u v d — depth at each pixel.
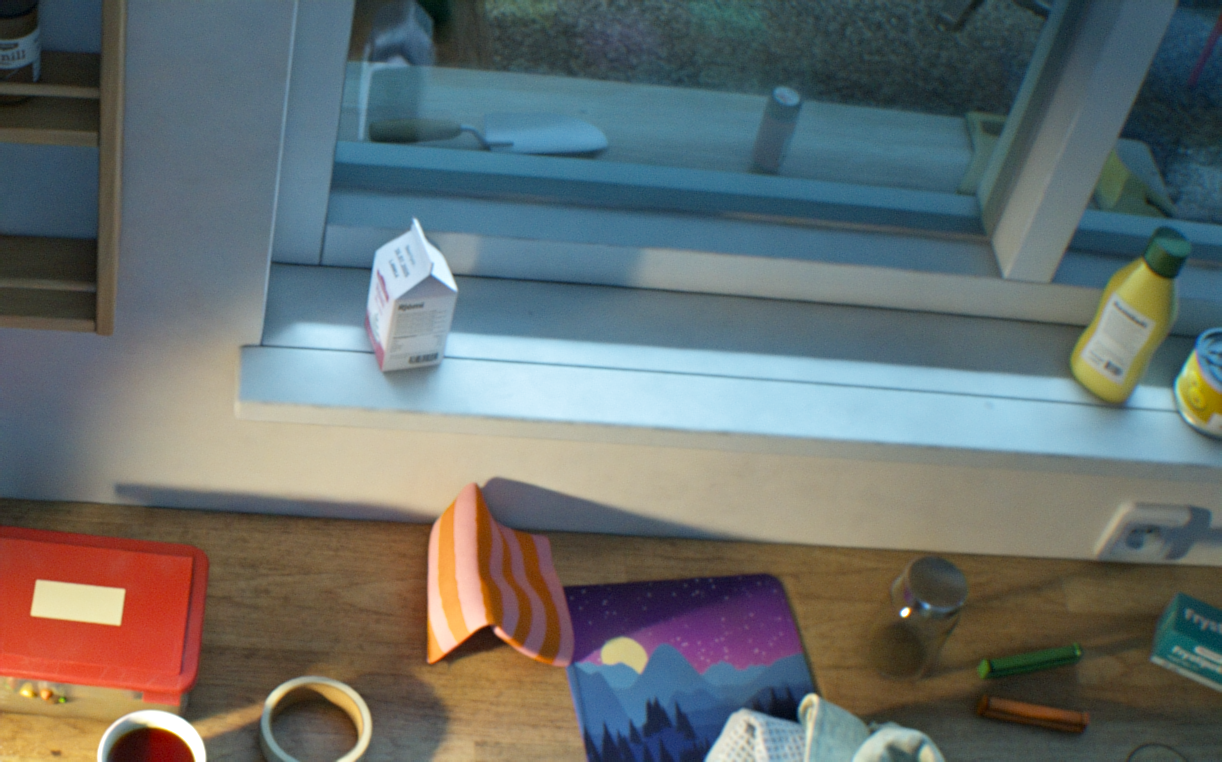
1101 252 1.651
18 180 1.514
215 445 1.744
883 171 2.268
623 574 1.766
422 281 1.550
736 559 1.776
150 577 1.664
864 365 1.628
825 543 1.787
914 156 2.287
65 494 1.815
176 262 1.571
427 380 1.613
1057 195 1.543
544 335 1.645
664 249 1.644
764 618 1.732
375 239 1.664
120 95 1.323
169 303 1.608
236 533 1.795
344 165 1.694
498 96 2.336
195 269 1.575
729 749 1.615
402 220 1.660
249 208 1.519
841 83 3.606
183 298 1.602
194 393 1.692
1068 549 1.766
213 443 1.742
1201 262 1.644
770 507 1.751
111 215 1.406
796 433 1.579
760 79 3.605
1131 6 1.380
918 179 2.260
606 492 1.753
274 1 1.361
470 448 1.720
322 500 1.793
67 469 1.786
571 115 2.317
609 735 1.656
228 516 1.808
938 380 1.618
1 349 1.667
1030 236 1.584
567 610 1.735
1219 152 3.526
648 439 1.593
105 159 1.365
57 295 1.514
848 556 1.778
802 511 1.752
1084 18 1.452
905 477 1.703
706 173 1.705
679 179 1.699
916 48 3.687
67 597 1.650
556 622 1.710
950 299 1.653
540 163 1.708
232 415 1.711
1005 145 1.625
